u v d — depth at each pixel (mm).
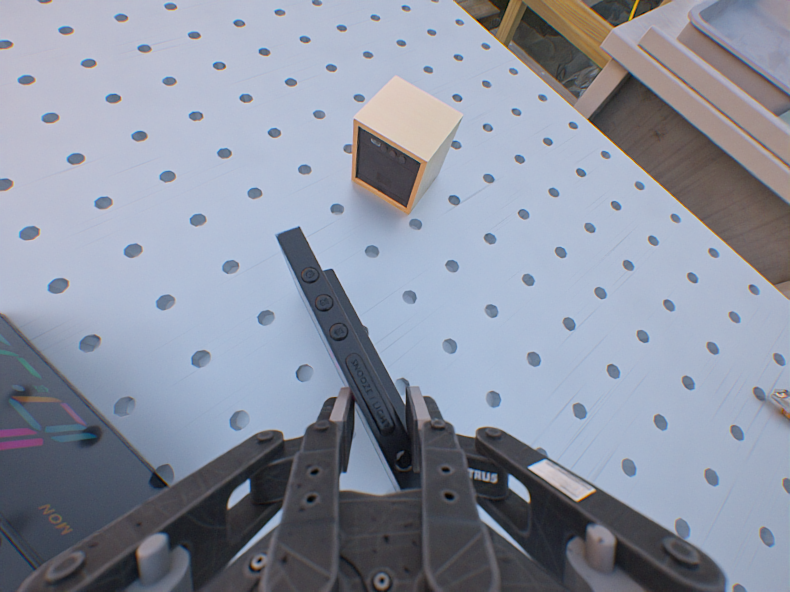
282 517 60
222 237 229
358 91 305
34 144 232
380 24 348
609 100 486
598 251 280
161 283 211
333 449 83
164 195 234
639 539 60
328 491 67
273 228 238
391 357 217
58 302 197
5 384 144
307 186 257
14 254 203
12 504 103
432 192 275
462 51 353
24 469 117
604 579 59
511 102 335
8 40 262
